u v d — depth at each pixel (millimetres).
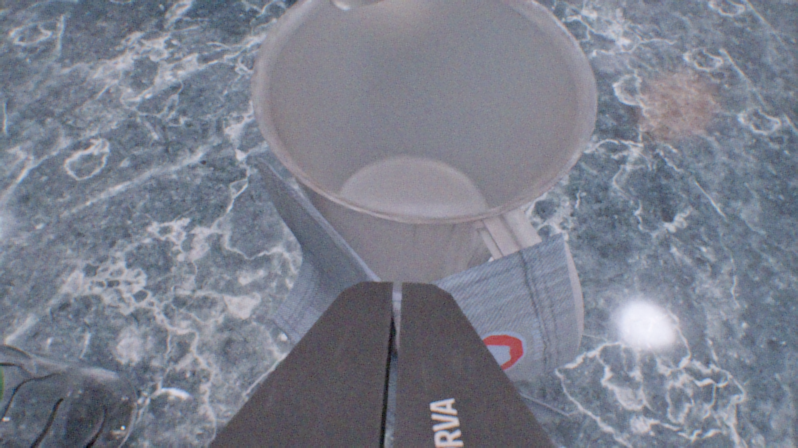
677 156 383
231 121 382
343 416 91
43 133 369
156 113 383
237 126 380
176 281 315
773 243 347
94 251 323
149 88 396
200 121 381
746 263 338
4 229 328
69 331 296
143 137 371
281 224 339
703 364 302
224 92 397
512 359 184
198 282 315
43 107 382
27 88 391
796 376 300
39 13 436
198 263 322
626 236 345
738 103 415
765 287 330
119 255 322
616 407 287
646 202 360
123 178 352
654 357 303
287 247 330
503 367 187
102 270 317
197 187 351
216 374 287
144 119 380
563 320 179
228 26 436
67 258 320
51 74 400
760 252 343
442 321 118
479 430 89
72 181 349
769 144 393
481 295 158
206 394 282
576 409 286
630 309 318
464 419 91
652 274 331
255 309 308
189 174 356
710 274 333
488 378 101
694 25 463
